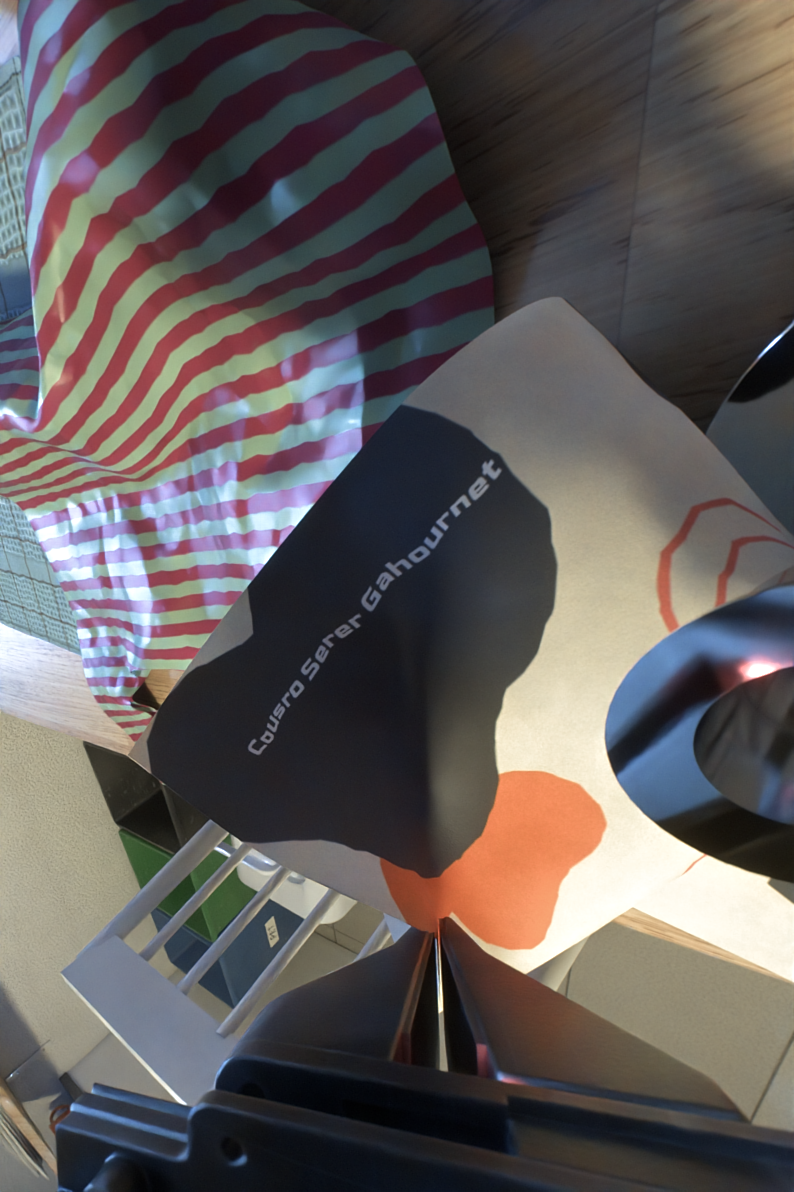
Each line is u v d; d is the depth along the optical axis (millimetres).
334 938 1786
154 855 1644
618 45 131
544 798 126
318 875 124
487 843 140
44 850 1446
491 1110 57
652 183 137
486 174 157
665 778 80
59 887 1506
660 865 120
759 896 200
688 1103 55
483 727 128
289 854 126
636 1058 64
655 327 149
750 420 142
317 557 134
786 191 124
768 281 132
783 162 123
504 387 114
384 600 131
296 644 139
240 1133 58
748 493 112
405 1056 74
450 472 118
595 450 108
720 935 216
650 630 104
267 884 635
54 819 1441
